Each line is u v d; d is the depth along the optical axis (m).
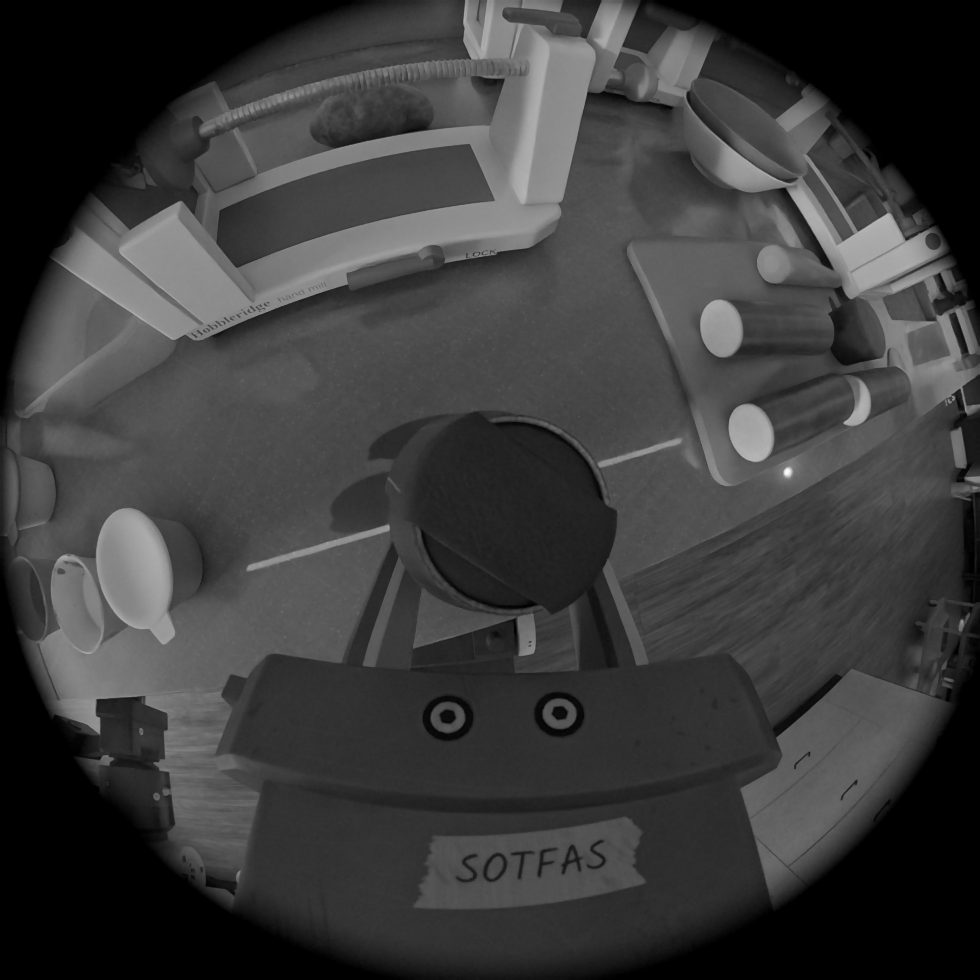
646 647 1.189
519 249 0.232
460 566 0.058
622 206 0.249
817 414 0.204
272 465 0.201
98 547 0.135
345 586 0.205
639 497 0.234
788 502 1.326
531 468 0.059
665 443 0.240
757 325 0.199
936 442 1.719
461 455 0.057
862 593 1.418
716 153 0.218
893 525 1.503
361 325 0.213
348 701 0.052
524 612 0.057
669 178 0.262
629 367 0.239
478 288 0.226
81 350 0.173
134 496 0.182
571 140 0.152
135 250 0.087
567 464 0.061
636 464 0.235
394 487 0.069
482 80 0.241
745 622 1.263
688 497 0.240
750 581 1.273
